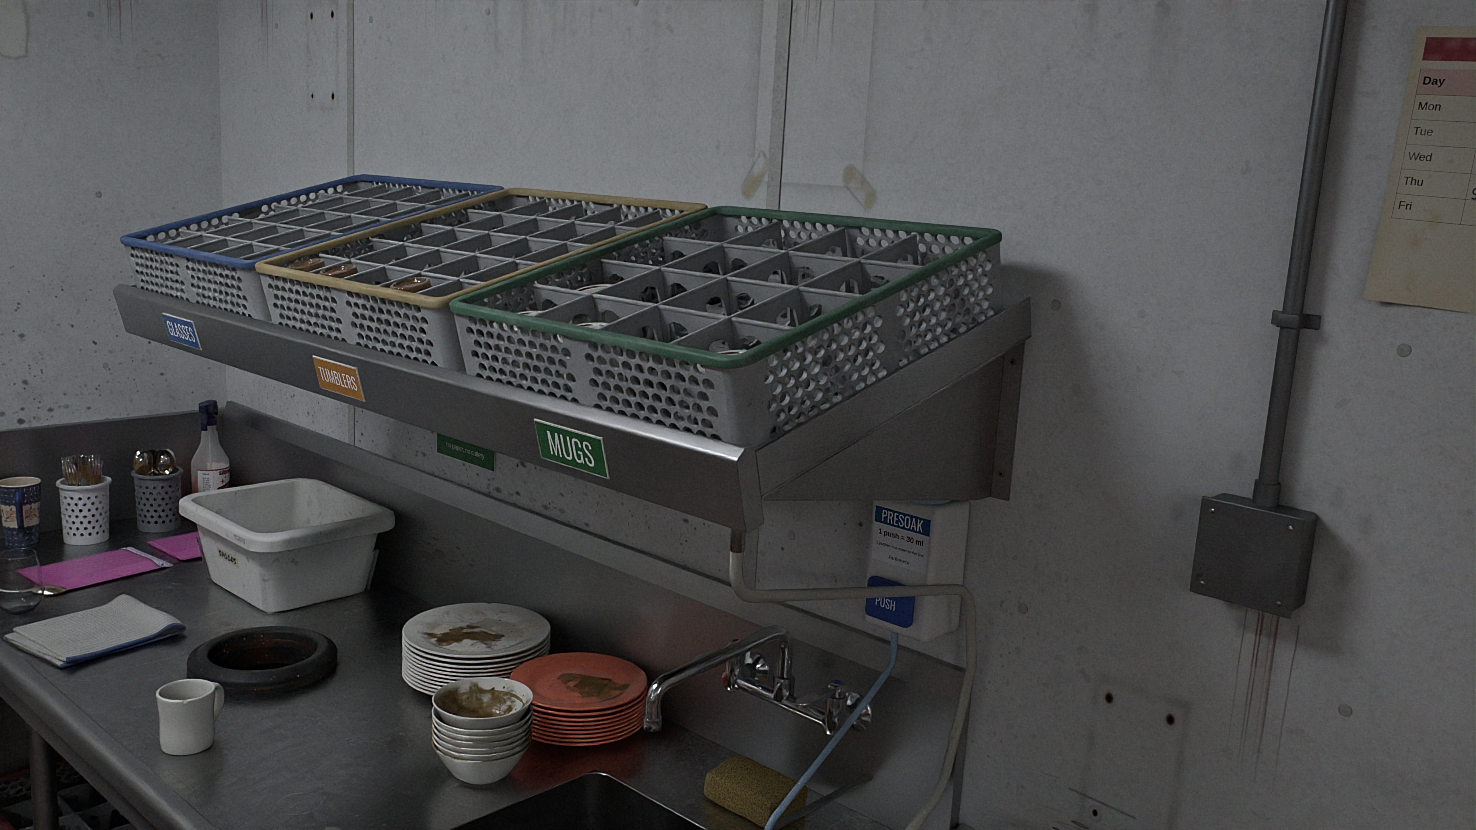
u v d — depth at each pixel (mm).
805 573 1895
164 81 2944
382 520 2552
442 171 2437
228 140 3039
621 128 2073
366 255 1876
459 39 2354
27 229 2783
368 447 2736
